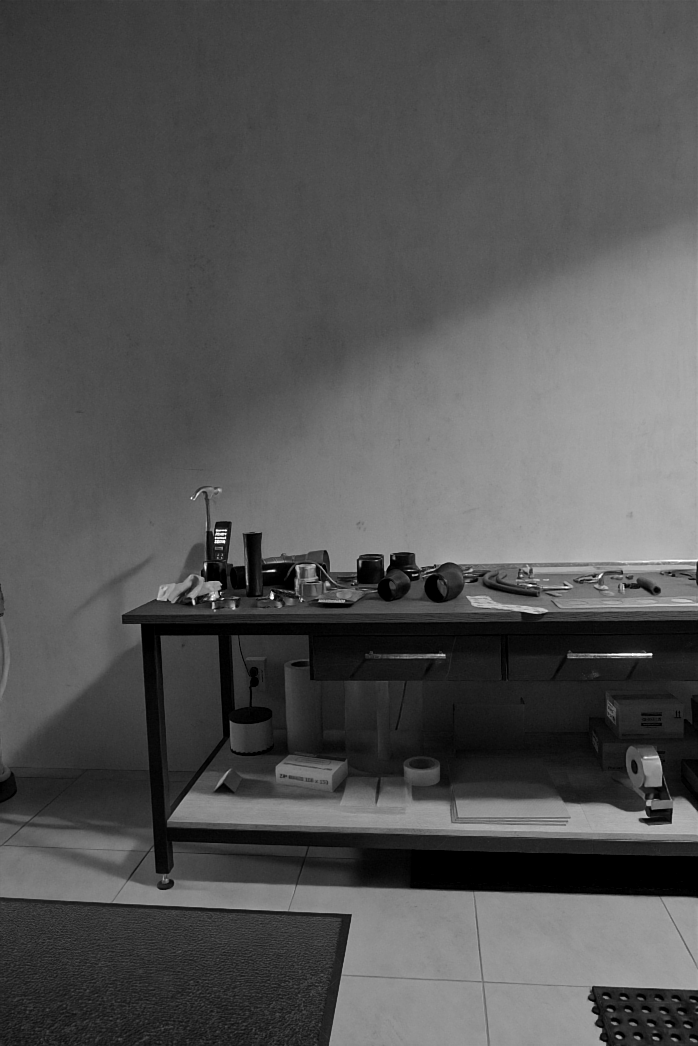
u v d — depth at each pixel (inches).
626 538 98.48
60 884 79.07
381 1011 59.04
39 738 111.17
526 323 97.53
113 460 105.89
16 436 107.30
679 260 94.58
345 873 79.82
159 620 73.60
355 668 73.18
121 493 106.18
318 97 98.05
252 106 99.16
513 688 102.05
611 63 93.41
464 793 80.06
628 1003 58.31
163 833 77.12
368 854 83.65
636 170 94.22
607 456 97.83
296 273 100.47
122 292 103.54
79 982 63.03
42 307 105.11
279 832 75.58
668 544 97.91
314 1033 56.58
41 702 110.60
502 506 100.02
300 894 76.06
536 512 99.56
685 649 69.27
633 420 97.03
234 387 102.88
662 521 97.73
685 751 84.64
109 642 108.44
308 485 102.88
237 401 103.00
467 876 77.57
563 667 70.77
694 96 92.60
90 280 103.93
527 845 72.66
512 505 99.85
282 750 95.95
